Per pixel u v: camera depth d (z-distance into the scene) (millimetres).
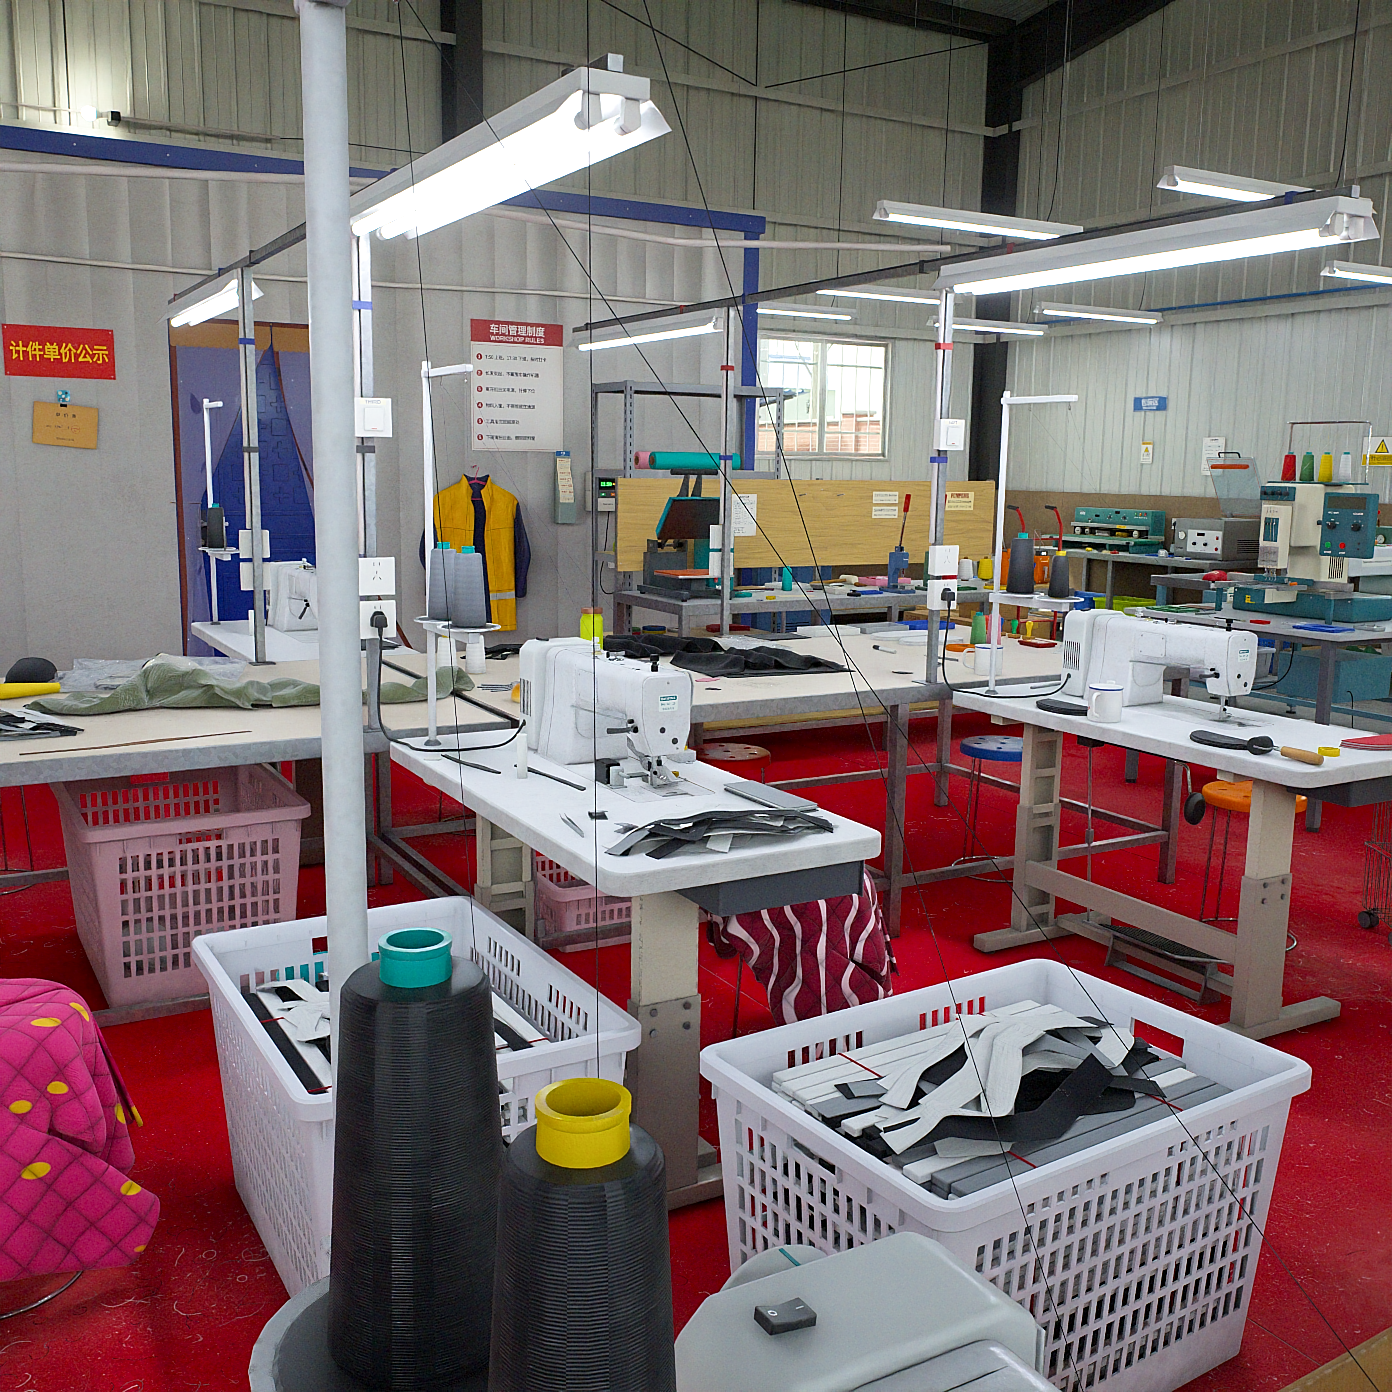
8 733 3083
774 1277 691
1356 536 5487
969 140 12658
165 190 6745
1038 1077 2141
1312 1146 2900
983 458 13156
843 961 3036
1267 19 10215
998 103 12655
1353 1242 2541
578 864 2292
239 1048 2414
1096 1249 1985
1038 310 9968
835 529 7282
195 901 4241
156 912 3494
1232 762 3169
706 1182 2626
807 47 11674
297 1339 548
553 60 10489
